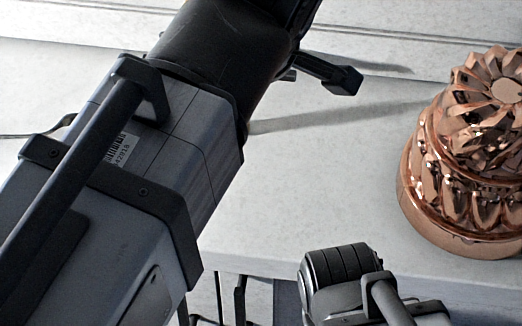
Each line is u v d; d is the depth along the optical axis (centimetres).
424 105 98.2
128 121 44.6
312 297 74.2
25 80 100.6
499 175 80.4
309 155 94.5
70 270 42.9
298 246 88.3
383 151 94.8
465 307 98.1
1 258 40.2
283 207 90.9
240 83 50.5
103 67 101.6
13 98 99.2
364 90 99.5
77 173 42.3
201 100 48.2
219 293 104.0
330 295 70.2
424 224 87.4
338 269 74.2
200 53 49.9
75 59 102.3
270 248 88.2
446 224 86.1
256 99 52.2
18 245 40.4
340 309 67.7
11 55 102.8
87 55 102.7
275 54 52.6
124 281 42.6
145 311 45.5
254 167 93.7
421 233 88.7
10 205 44.8
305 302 75.2
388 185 92.3
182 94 48.4
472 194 82.0
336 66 66.9
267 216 90.3
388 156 94.4
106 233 43.8
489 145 78.6
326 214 90.4
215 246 88.4
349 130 96.3
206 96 48.3
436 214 86.3
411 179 88.4
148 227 43.8
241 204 91.1
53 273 42.6
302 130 96.4
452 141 81.2
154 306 46.4
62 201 41.7
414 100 98.6
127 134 47.3
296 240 88.7
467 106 78.4
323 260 74.8
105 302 42.0
